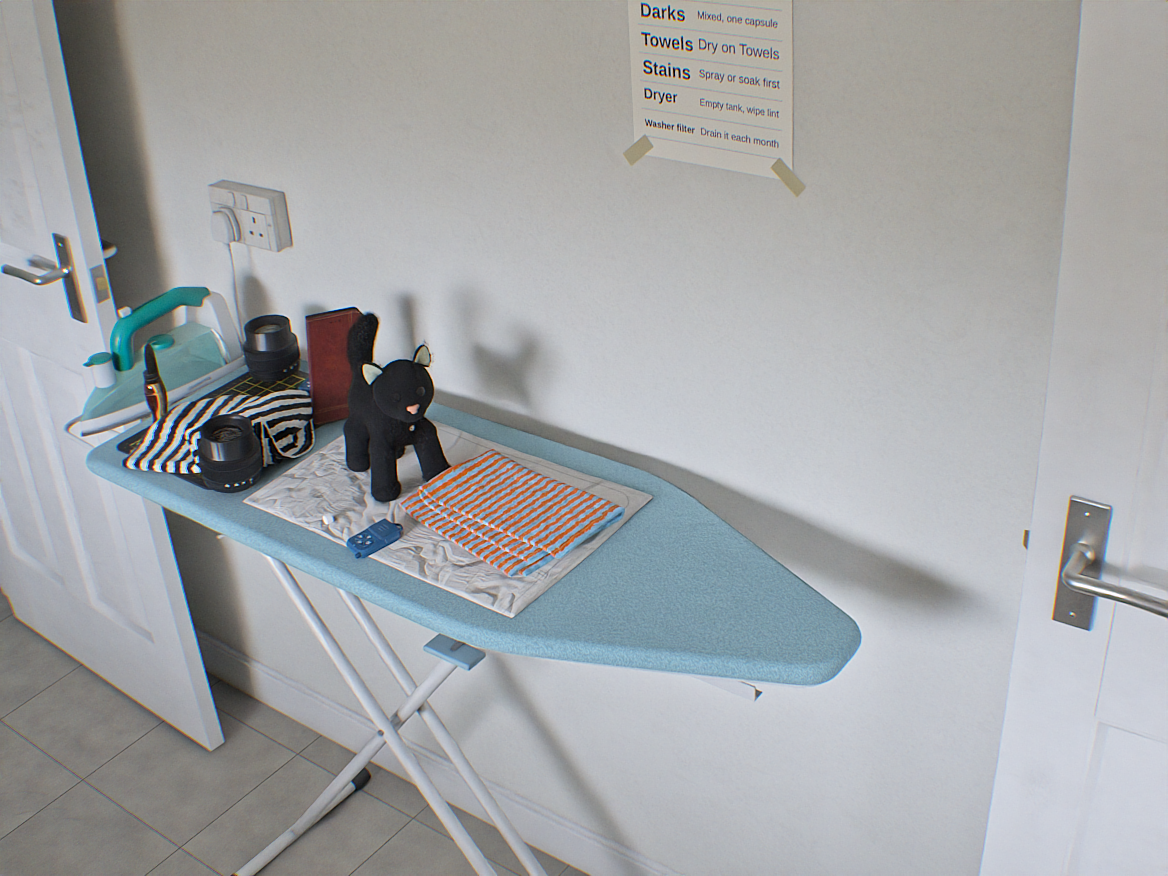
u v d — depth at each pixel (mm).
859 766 1828
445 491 1684
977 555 1563
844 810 1883
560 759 2228
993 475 1503
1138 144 1124
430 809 2463
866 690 1759
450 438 1831
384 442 1670
